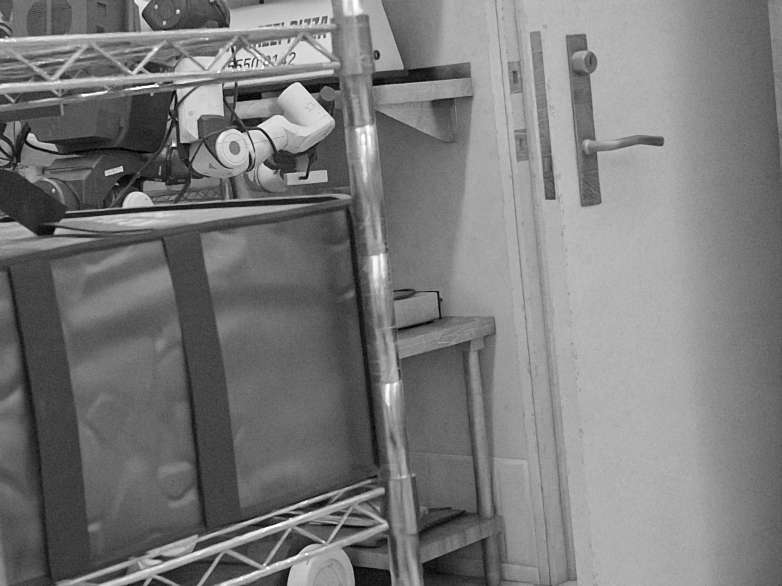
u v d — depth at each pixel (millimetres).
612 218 2786
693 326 2910
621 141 2704
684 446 2901
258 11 4075
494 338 4011
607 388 2785
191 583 3686
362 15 1341
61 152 3630
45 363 1164
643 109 2826
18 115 1664
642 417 2836
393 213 4155
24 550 1156
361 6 1345
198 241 1280
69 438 1175
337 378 1383
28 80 1647
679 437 2893
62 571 1173
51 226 1339
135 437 1226
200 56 3500
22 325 1153
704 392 2929
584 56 2702
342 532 3992
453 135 3998
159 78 1203
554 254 2739
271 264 1336
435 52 4003
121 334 1220
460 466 4124
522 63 3905
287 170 3904
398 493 1374
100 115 3484
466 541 3946
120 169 3574
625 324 2808
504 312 3981
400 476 1377
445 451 4157
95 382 1202
